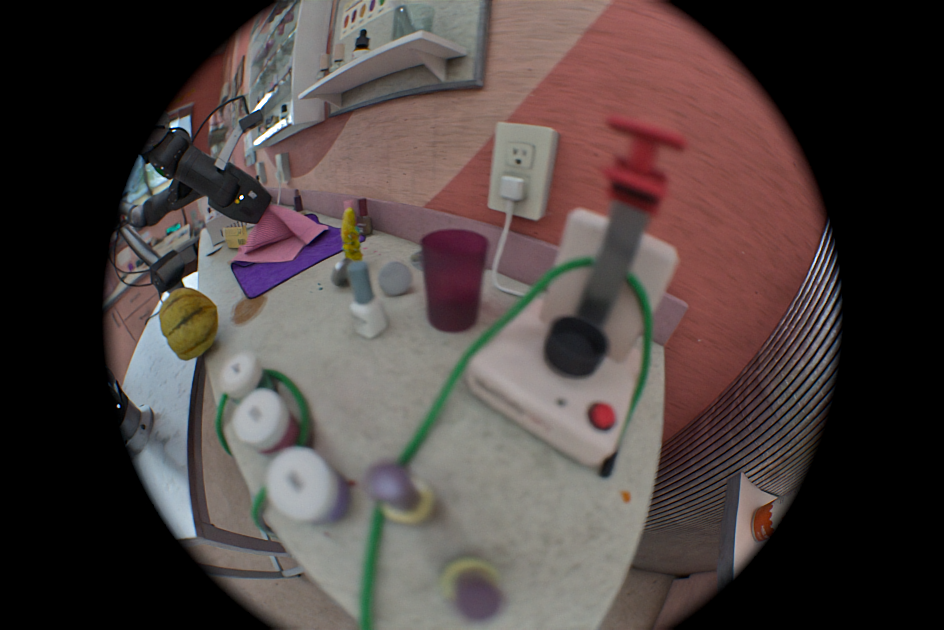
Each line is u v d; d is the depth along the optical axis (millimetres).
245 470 118
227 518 447
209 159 192
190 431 175
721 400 241
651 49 109
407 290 327
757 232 143
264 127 533
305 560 83
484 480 153
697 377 274
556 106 219
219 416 136
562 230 309
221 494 516
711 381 259
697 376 273
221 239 479
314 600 340
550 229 318
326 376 208
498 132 249
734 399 210
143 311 607
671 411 327
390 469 85
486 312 303
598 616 63
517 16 154
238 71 577
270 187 872
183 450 144
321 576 78
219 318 246
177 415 175
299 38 219
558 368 161
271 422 123
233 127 990
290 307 281
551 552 110
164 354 242
